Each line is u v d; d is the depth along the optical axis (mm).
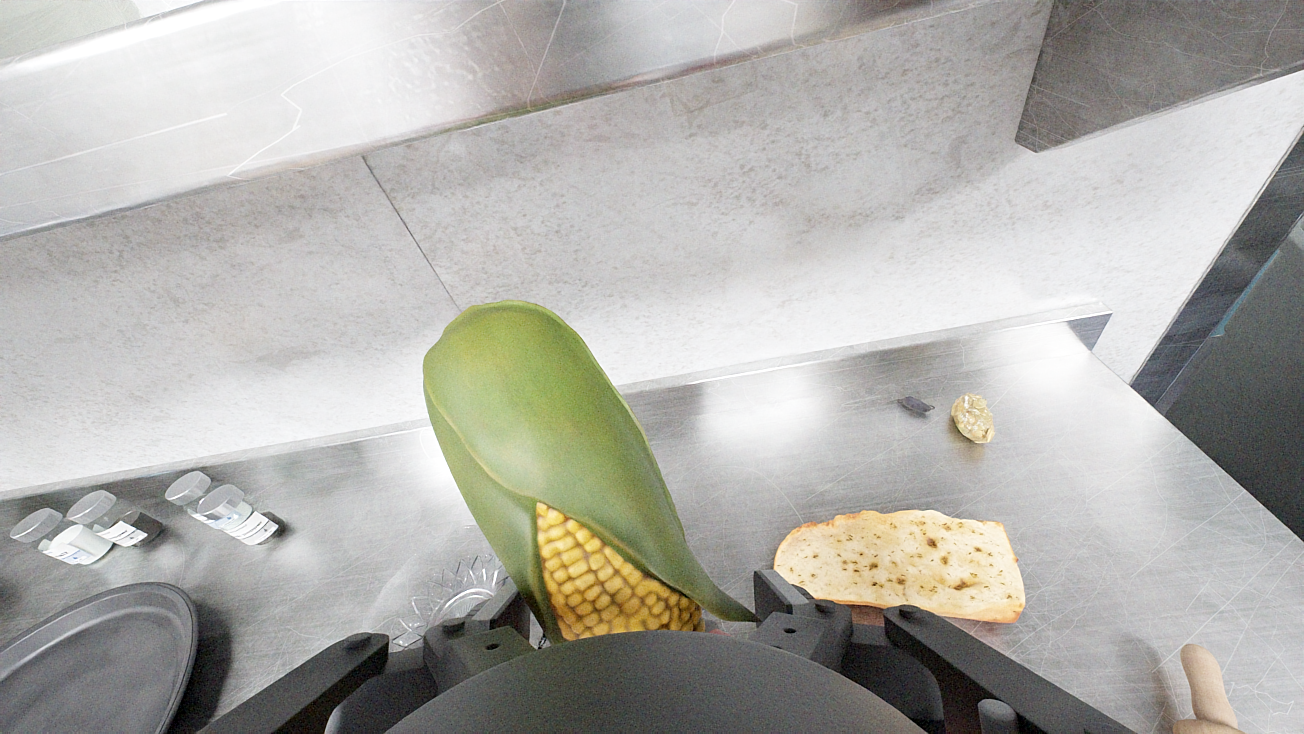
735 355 543
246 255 434
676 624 127
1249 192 430
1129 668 328
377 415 589
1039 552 393
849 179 407
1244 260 476
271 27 96
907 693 100
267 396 559
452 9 95
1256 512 382
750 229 435
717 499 490
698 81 351
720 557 444
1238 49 226
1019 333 510
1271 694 304
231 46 98
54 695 474
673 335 519
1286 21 207
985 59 349
